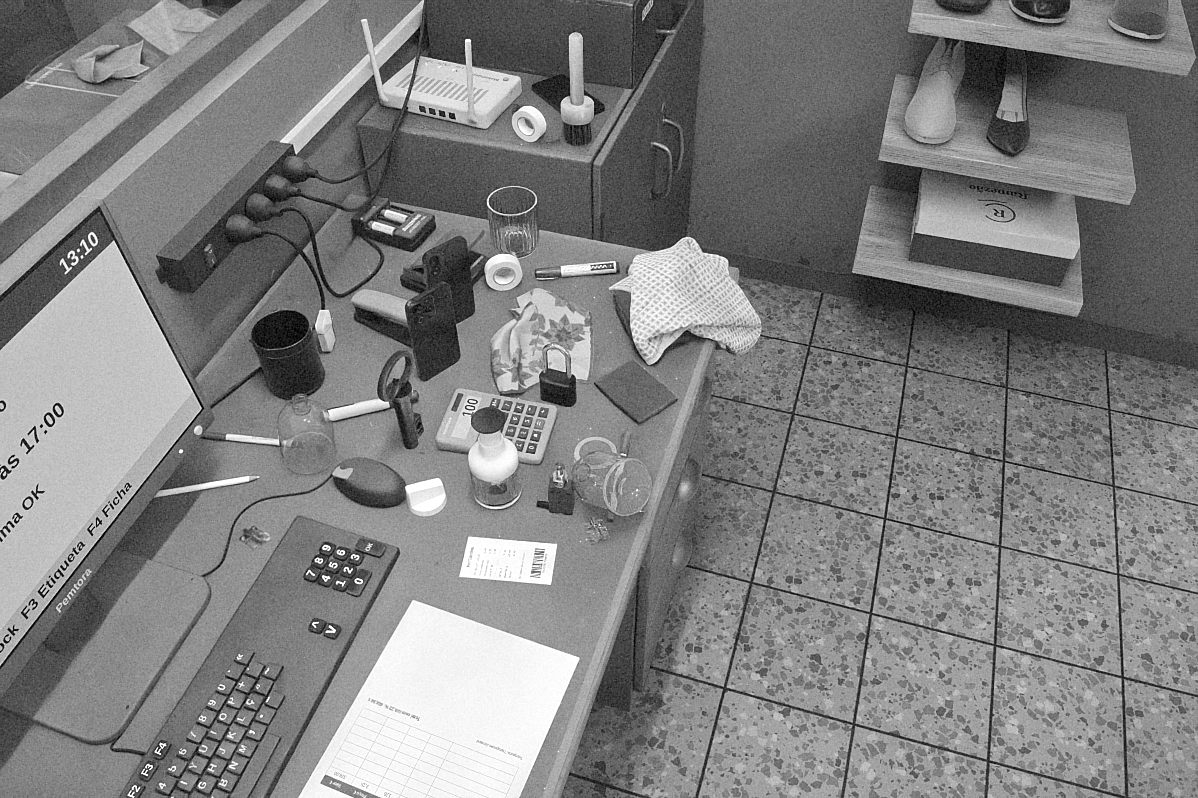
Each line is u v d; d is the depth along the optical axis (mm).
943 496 2149
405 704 1030
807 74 2207
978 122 1994
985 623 1928
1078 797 1683
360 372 1375
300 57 1495
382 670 1057
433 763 985
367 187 1800
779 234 2549
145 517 1202
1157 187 2126
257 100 1415
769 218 2523
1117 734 1761
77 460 965
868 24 2079
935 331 2519
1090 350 2466
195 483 1239
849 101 2221
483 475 1155
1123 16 1657
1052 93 2056
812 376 2409
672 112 2030
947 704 1810
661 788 1709
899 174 2313
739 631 1924
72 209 929
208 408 1153
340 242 1582
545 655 1069
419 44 1681
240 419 1315
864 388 2379
